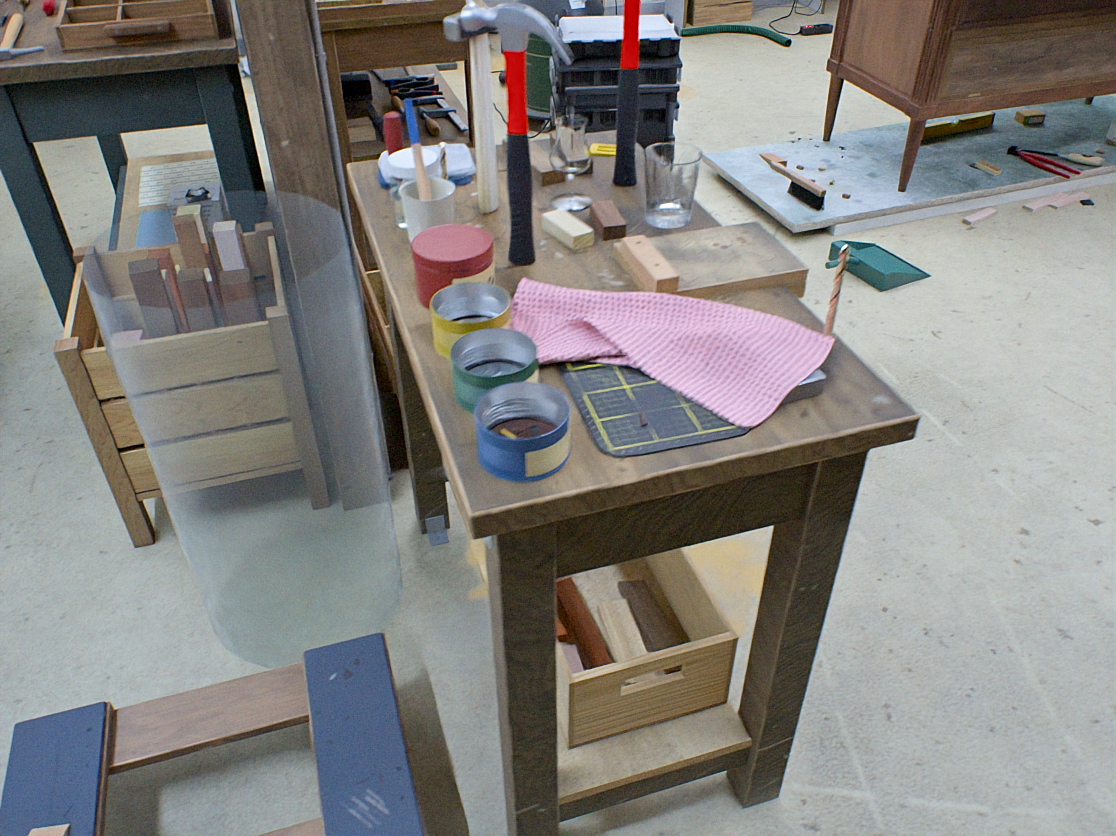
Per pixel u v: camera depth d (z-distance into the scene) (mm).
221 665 1702
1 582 1868
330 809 1315
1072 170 3292
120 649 1733
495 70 4501
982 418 2281
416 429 1797
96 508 2040
